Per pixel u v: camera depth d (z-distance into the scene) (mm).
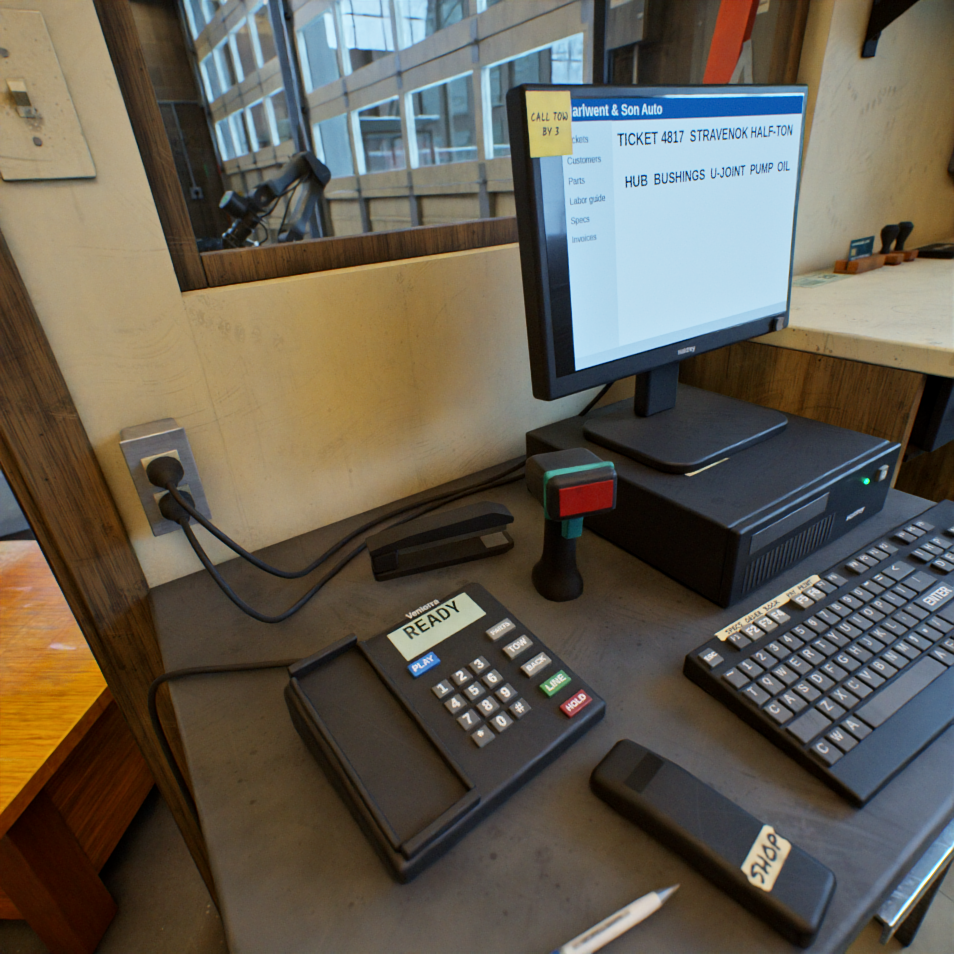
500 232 828
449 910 360
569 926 348
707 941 337
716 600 582
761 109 661
